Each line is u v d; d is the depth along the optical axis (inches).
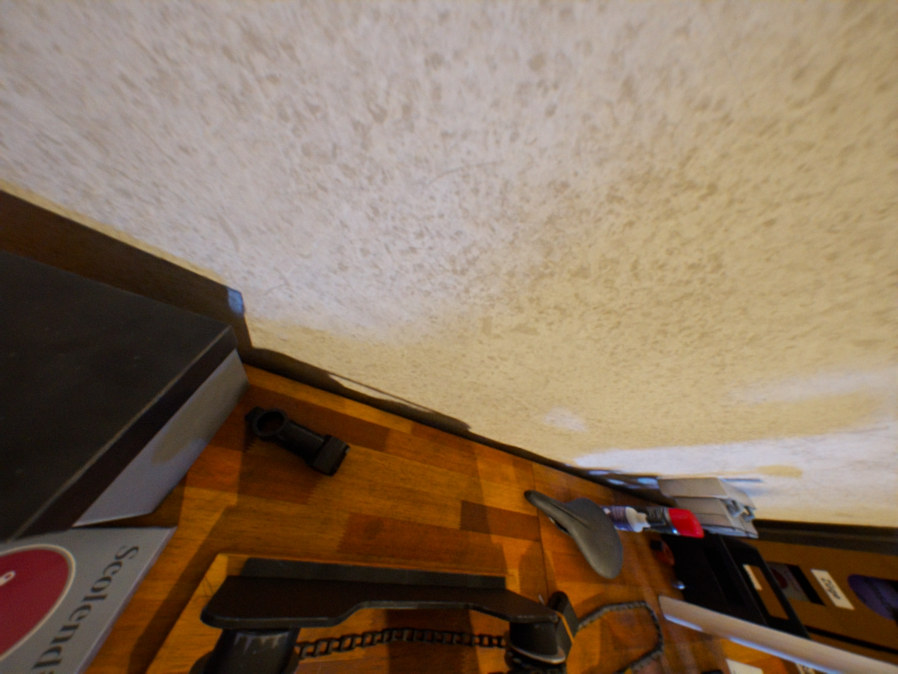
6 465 4.45
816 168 4.23
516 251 6.32
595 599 17.00
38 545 6.77
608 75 3.73
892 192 4.34
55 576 6.67
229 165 5.64
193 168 5.81
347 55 3.97
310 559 9.78
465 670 10.54
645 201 5.00
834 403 9.63
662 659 17.41
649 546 23.84
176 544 8.52
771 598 27.82
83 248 8.65
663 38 3.39
